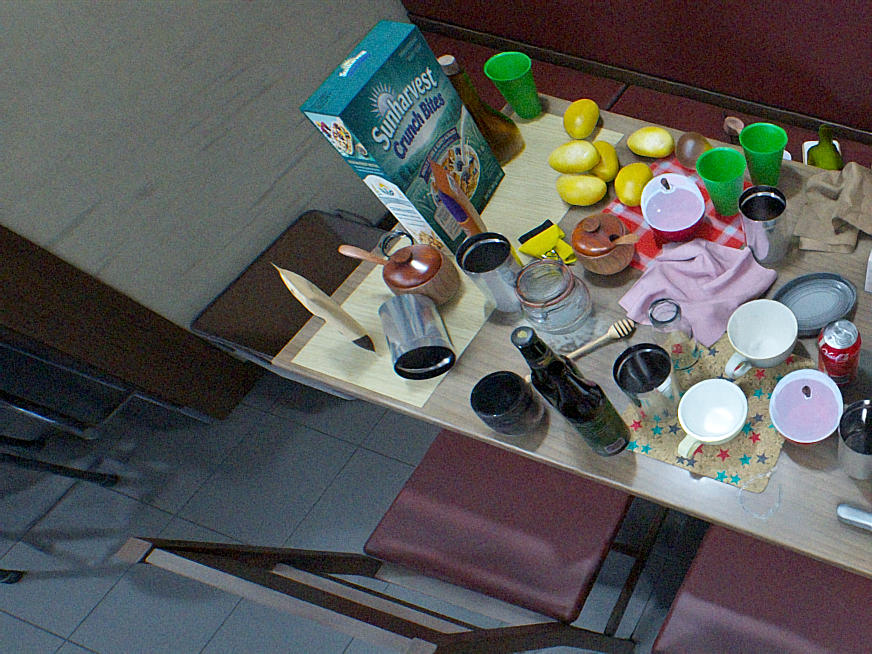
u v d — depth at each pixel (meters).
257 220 1.592
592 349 0.978
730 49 1.535
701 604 1.055
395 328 0.897
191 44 1.358
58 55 1.173
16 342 1.416
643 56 1.643
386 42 0.869
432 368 0.948
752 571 1.085
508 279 0.946
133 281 1.385
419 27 1.825
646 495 0.868
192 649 1.382
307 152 1.660
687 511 0.865
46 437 1.609
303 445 1.622
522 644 0.888
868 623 1.050
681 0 1.462
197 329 1.501
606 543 1.105
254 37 1.466
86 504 1.529
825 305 1.027
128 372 1.416
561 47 1.711
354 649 1.393
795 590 1.072
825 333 0.871
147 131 1.331
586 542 1.100
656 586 1.480
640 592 1.472
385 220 1.938
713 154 1.061
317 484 1.573
